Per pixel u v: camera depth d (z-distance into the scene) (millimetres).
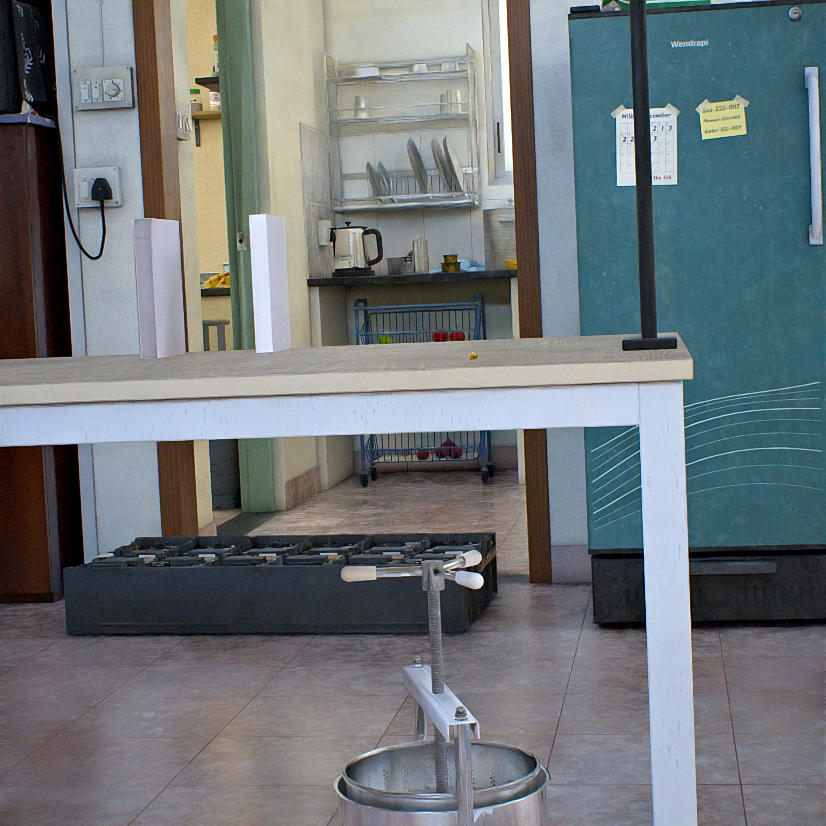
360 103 7183
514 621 4080
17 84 4616
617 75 3808
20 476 4580
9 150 4515
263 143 6285
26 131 4531
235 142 6238
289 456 6463
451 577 2106
